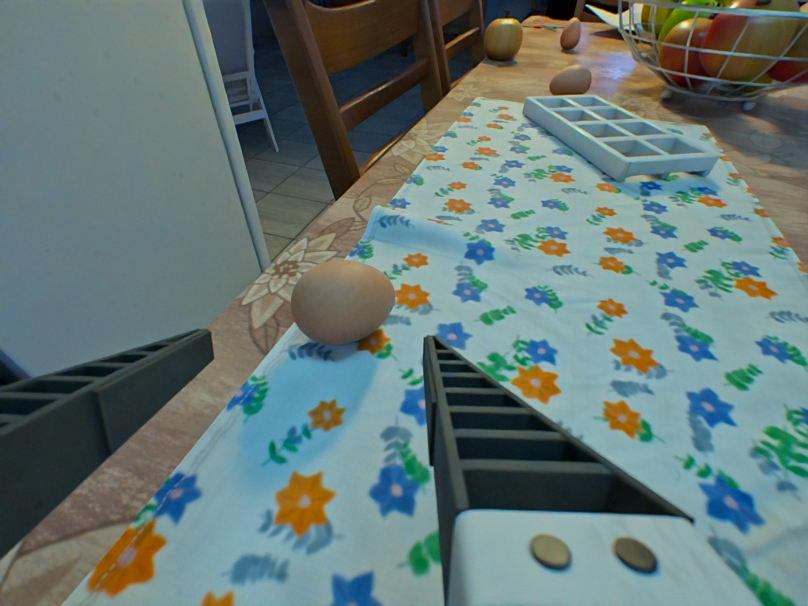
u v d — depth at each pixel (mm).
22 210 585
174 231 862
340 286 170
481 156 390
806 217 313
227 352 195
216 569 126
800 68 457
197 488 145
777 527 140
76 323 703
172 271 883
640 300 231
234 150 980
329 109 426
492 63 730
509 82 624
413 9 645
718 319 220
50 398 78
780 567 131
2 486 65
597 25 1177
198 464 152
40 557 129
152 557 128
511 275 246
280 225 1739
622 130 397
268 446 158
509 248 261
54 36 572
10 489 66
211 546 131
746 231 293
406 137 428
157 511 139
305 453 156
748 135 459
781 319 221
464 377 94
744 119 505
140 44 693
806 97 596
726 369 193
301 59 396
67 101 607
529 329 211
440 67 764
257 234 1153
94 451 84
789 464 156
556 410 174
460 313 219
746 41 428
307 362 191
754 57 420
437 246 263
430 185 339
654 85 631
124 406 91
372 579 125
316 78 406
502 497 60
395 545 133
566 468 59
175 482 147
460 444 68
